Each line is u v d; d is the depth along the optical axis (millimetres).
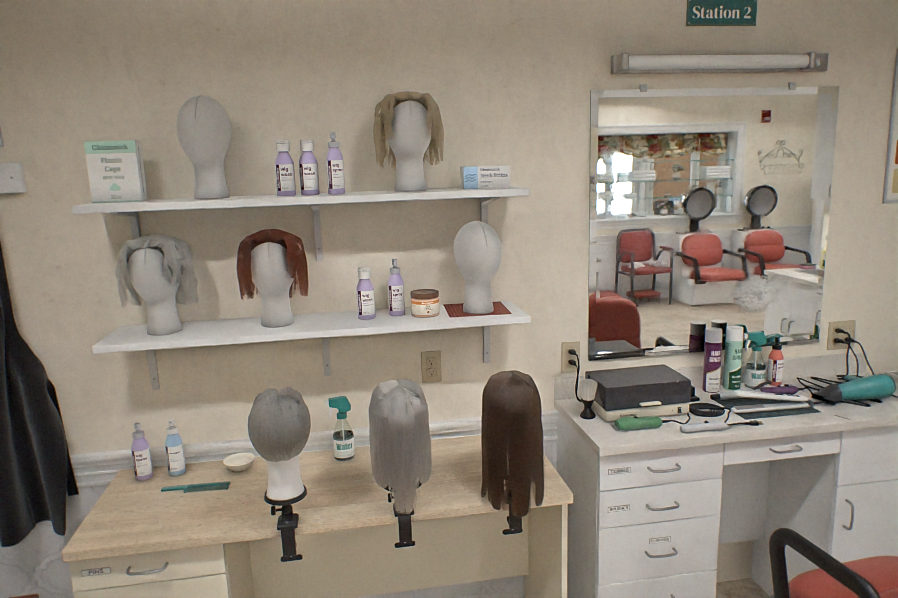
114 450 2247
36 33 1976
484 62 2206
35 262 2095
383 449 1785
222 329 2081
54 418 2120
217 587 1880
